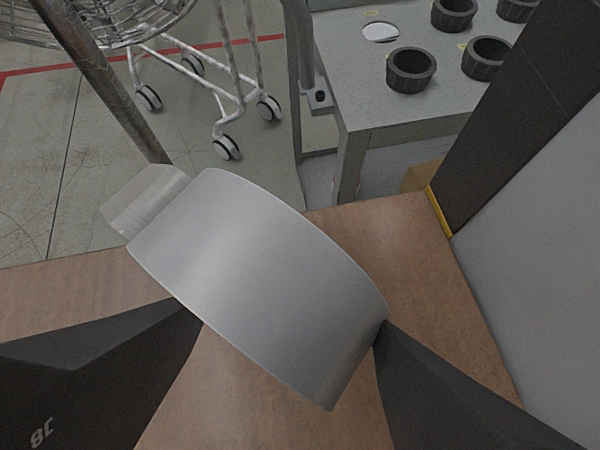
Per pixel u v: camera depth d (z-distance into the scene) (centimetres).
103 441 5.9
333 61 41.7
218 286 7.6
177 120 151.1
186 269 7.8
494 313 20.2
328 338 8.2
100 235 123.0
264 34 182.0
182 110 154.2
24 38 36.3
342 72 40.6
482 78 39.1
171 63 128.6
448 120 37.8
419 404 7.4
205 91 160.3
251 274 7.7
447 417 6.4
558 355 15.7
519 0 46.5
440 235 23.1
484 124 17.5
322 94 38.8
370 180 117.1
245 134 146.5
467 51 38.5
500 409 6.0
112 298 21.2
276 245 8.0
